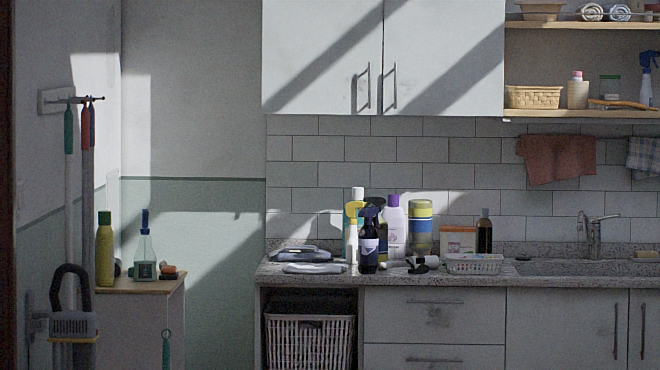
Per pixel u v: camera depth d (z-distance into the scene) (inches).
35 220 192.99
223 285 258.37
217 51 255.61
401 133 255.37
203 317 258.84
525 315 234.39
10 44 176.97
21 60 184.37
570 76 254.52
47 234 200.15
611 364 234.61
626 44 253.93
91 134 209.53
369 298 234.77
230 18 255.17
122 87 256.41
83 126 202.33
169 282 226.74
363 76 243.39
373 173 255.96
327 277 233.90
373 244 235.16
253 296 258.39
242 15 255.09
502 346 234.81
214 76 255.92
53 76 202.73
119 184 255.87
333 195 256.39
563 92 254.74
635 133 254.46
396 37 242.83
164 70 256.05
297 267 238.86
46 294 199.95
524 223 255.96
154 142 256.94
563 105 254.89
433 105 243.45
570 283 233.09
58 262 207.31
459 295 234.41
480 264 235.76
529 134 252.09
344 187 256.25
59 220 207.66
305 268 237.66
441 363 235.22
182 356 239.93
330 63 243.37
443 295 234.47
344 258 252.36
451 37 242.62
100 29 236.64
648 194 255.13
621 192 255.22
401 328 234.98
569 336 234.46
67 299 195.94
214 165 256.98
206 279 258.37
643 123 245.93
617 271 250.56
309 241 256.56
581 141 251.52
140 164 257.26
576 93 248.69
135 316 220.43
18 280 184.14
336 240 256.45
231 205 257.38
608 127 254.49
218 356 259.26
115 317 220.51
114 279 229.09
